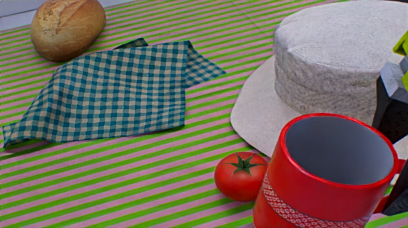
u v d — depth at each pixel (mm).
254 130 682
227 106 753
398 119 433
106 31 945
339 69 598
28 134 698
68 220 620
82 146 717
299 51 623
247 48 861
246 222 594
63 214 628
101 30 909
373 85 597
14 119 776
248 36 889
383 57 590
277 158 409
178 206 621
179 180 652
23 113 785
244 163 597
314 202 395
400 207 394
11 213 637
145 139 716
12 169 695
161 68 823
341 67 598
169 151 693
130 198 637
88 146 715
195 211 613
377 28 612
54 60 865
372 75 590
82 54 894
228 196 598
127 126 738
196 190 637
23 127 700
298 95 651
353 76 595
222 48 868
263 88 727
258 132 679
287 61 639
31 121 705
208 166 666
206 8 975
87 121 747
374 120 446
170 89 792
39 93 753
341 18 635
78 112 751
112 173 672
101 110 758
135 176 664
